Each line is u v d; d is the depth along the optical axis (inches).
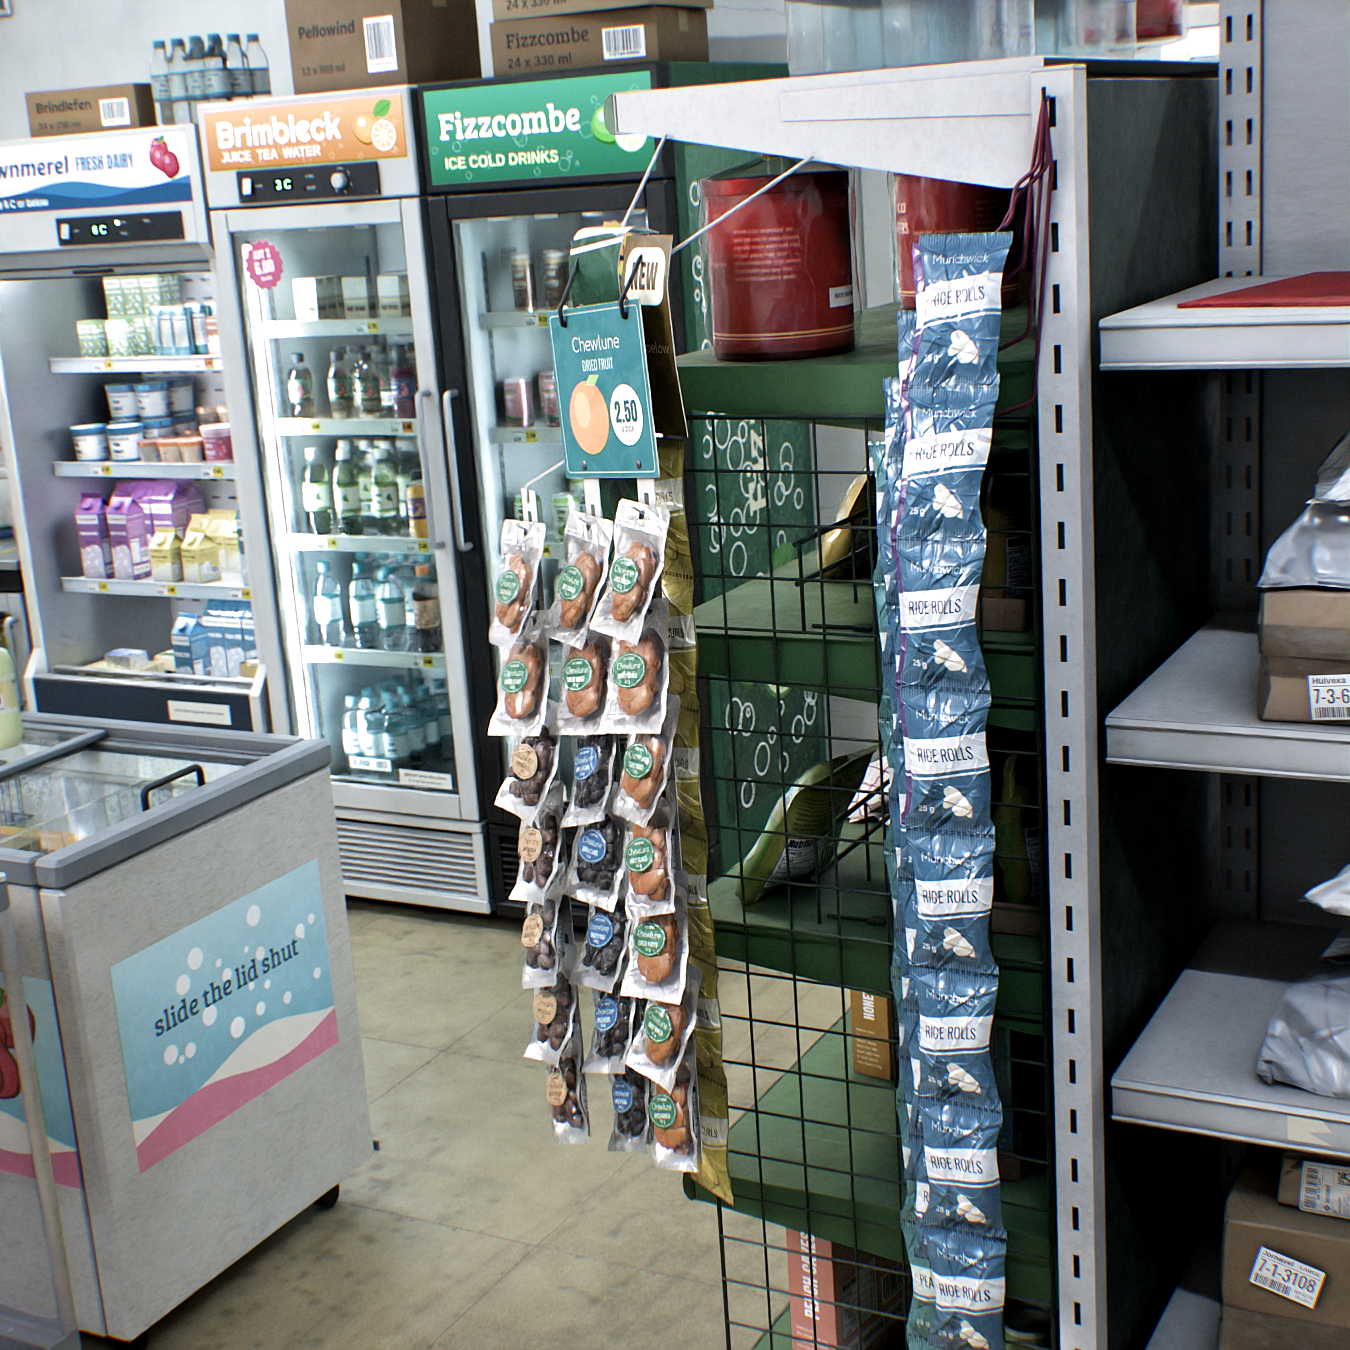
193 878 124.15
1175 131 76.74
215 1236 127.93
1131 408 73.59
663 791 75.07
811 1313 86.96
